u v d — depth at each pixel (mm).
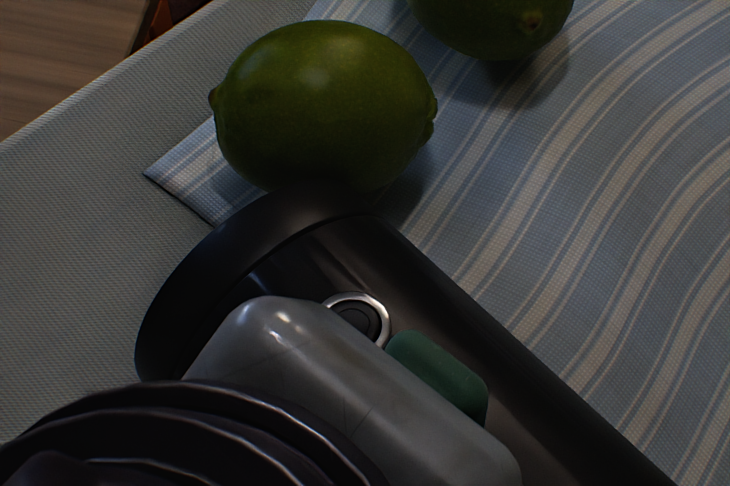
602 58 555
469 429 220
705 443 484
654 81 550
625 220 523
